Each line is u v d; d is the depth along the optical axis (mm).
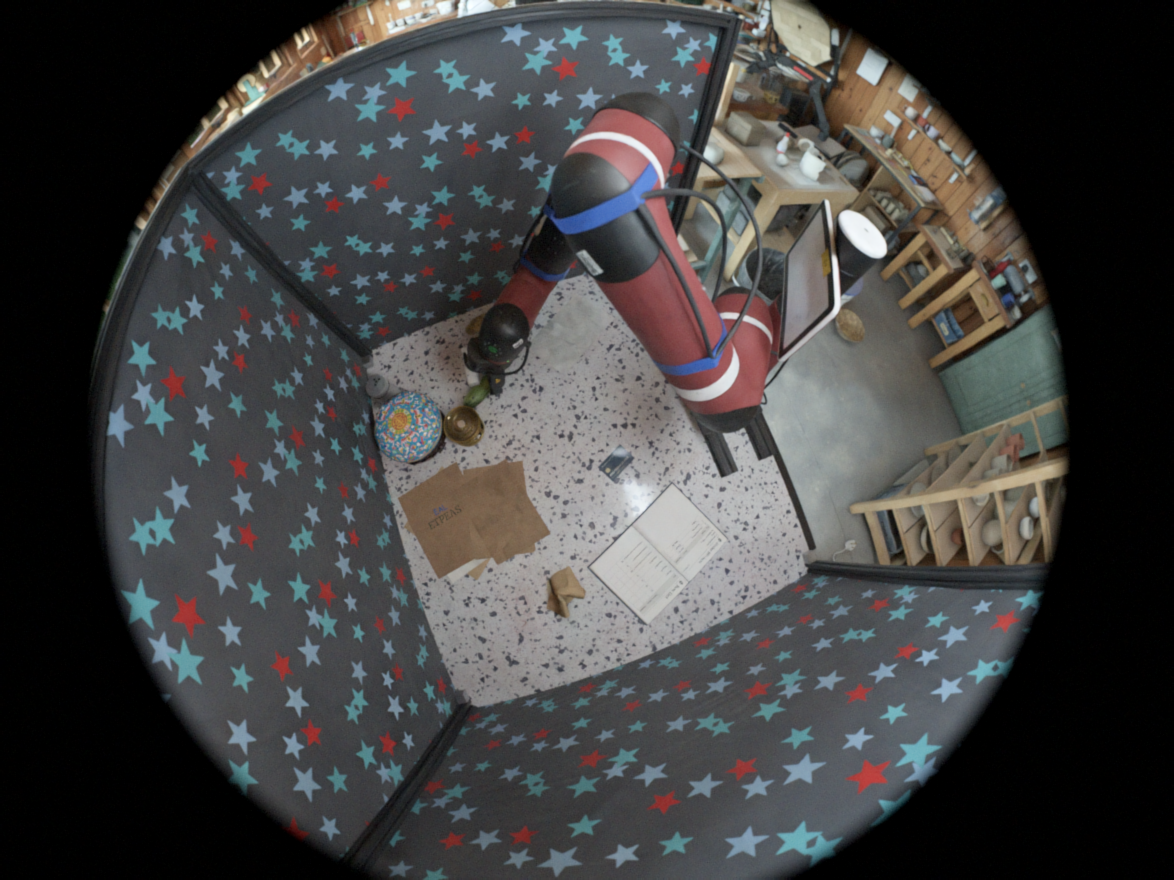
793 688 412
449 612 821
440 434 869
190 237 290
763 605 788
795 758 266
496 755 501
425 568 848
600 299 1043
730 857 159
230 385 398
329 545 557
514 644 803
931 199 1287
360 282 739
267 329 523
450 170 569
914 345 1875
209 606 245
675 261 289
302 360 638
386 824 263
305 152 378
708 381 438
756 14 1555
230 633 259
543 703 697
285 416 538
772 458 923
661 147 273
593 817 289
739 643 654
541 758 467
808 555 829
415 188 574
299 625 393
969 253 1312
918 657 290
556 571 852
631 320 378
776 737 323
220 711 179
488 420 947
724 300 577
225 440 367
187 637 190
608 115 268
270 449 473
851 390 1770
